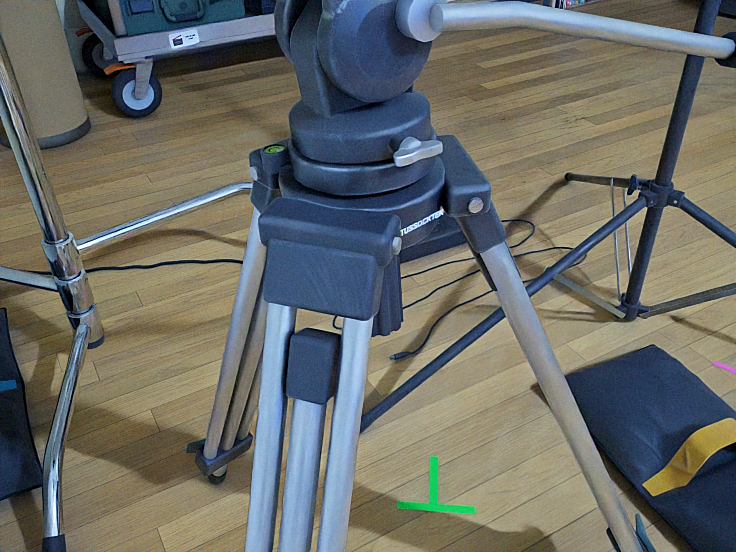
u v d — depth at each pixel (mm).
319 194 409
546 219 1617
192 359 1248
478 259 485
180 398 1170
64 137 1981
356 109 392
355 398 403
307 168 402
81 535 963
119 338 1299
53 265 1094
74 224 1637
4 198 1744
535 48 2618
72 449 1086
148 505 999
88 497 1013
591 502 989
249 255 544
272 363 413
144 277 1457
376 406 1095
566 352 1245
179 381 1203
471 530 956
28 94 1878
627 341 1266
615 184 1356
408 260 1481
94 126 2099
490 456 1058
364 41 355
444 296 1385
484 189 419
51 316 1357
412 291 1400
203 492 1015
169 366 1234
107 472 1049
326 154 391
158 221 1183
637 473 991
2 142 1981
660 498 958
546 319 1321
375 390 1176
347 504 420
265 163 418
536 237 1555
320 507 990
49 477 928
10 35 1788
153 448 1084
